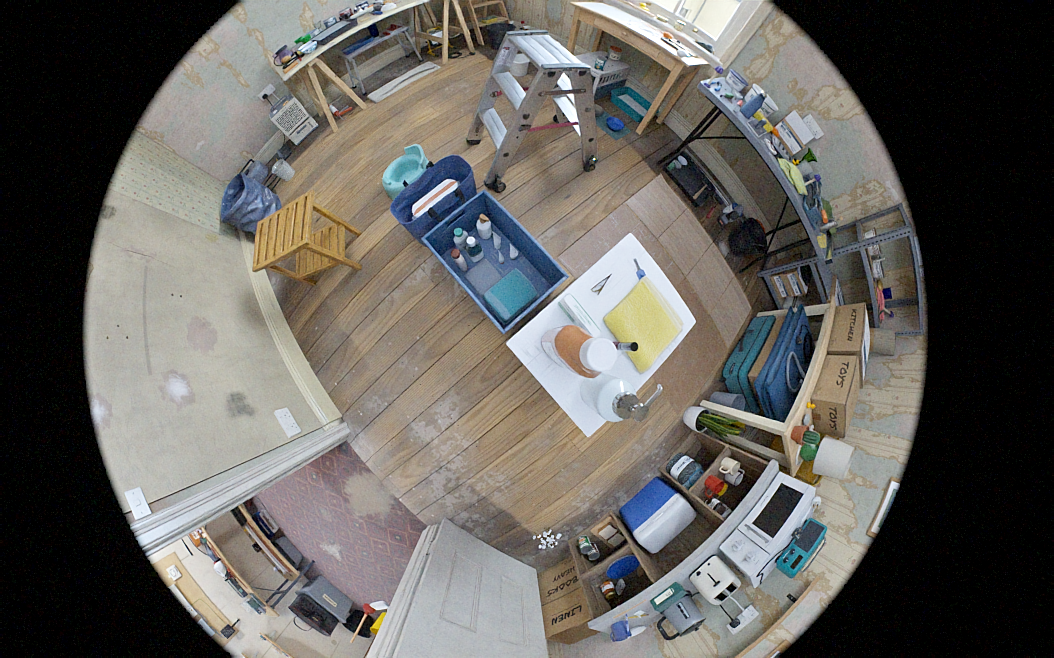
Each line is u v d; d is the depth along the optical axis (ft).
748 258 4.333
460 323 4.281
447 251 4.307
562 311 1.619
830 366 1.641
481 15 4.032
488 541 4.120
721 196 4.394
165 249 1.276
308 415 3.460
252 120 2.827
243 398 2.303
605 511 4.140
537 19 3.641
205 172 2.515
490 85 2.926
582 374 1.078
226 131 2.290
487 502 4.159
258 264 2.651
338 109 4.523
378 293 4.304
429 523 4.136
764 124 1.621
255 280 3.818
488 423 4.219
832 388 1.432
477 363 4.258
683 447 4.149
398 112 4.478
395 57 4.463
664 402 4.223
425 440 4.207
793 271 3.166
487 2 3.139
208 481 1.053
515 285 3.888
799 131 1.292
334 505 4.135
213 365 1.981
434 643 1.378
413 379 4.248
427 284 4.307
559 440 4.206
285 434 2.717
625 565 2.921
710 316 4.281
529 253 3.958
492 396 4.236
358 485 4.163
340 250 3.702
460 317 4.285
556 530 4.127
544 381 1.603
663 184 4.358
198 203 2.271
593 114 2.825
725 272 4.306
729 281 4.299
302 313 4.295
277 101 3.031
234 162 3.337
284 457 2.396
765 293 4.301
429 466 4.187
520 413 4.225
